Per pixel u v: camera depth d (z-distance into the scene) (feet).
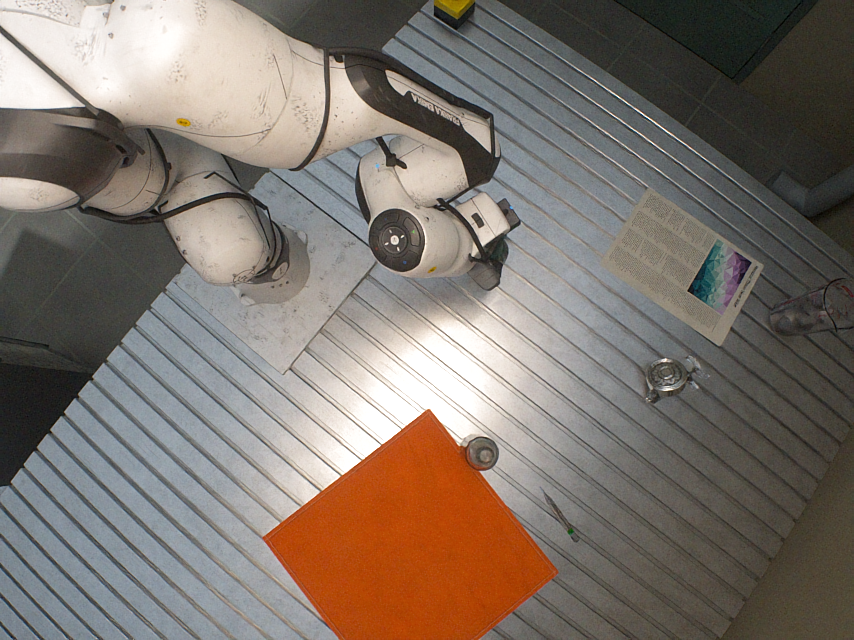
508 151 3.337
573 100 3.404
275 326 3.100
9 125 0.857
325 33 6.559
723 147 6.297
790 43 5.479
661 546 2.923
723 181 3.310
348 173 3.309
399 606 2.866
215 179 1.954
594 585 2.887
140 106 1.020
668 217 3.262
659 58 6.513
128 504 2.956
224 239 1.888
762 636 2.815
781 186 5.904
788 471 2.992
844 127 5.855
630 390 3.117
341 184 3.296
